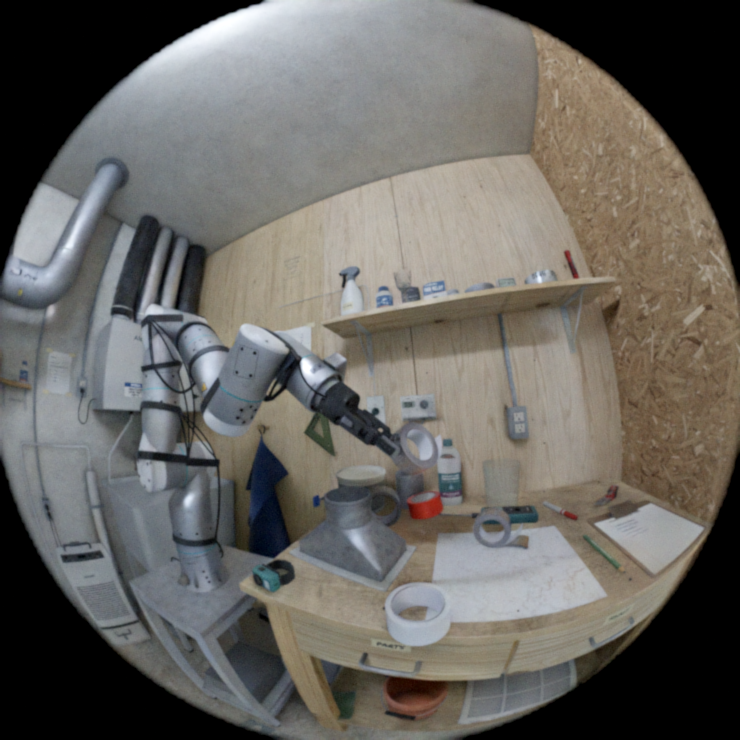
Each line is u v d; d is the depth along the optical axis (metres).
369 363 0.952
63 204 0.452
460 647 0.215
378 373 0.938
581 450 0.647
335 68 0.490
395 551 0.431
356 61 0.465
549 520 0.474
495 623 0.219
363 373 0.959
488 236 0.860
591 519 0.400
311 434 0.983
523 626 0.193
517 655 0.178
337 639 0.276
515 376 0.766
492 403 0.781
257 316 1.213
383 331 0.947
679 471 0.280
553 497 0.594
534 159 0.807
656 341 0.408
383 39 0.364
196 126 0.590
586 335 0.690
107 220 0.819
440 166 0.980
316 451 0.981
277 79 0.496
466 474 0.774
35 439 0.413
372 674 0.464
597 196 0.504
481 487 0.749
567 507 0.507
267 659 0.477
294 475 1.001
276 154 0.861
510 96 0.539
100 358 0.798
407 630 0.217
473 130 0.760
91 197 0.483
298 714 0.276
